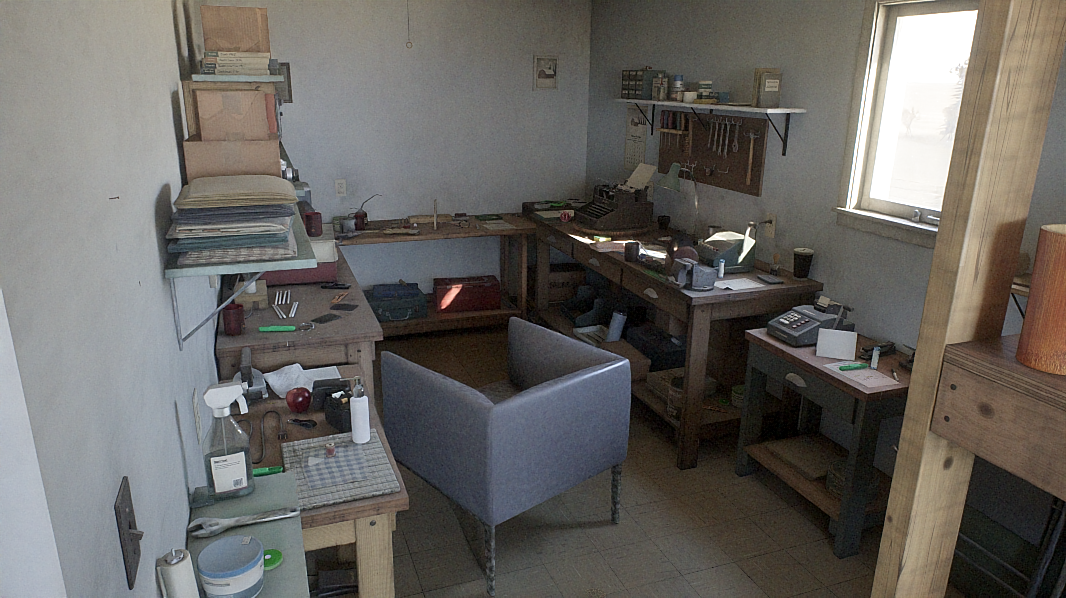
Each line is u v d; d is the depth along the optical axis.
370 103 4.865
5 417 0.584
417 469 2.725
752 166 3.647
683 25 4.145
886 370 2.722
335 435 2.033
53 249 0.706
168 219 1.594
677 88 3.971
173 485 1.299
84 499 0.727
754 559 2.741
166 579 1.065
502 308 5.176
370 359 2.664
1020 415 0.734
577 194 5.589
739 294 3.133
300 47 4.619
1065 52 2.227
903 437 0.875
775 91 3.292
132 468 0.968
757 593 2.560
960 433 0.801
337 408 2.076
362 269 5.166
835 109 3.125
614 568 2.681
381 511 1.750
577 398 2.563
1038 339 0.733
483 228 4.869
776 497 3.149
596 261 3.942
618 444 2.789
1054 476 0.707
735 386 3.596
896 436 2.979
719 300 3.105
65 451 0.680
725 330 3.652
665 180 3.875
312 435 2.056
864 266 3.055
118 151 1.090
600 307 4.648
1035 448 0.722
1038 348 0.734
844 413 2.628
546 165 5.432
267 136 1.991
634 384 3.799
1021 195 0.783
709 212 4.076
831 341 2.844
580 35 5.241
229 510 1.476
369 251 5.147
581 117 5.422
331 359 2.612
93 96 0.954
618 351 3.950
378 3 4.707
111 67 1.101
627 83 4.455
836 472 2.882
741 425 3.253
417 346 4.849
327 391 2.188
